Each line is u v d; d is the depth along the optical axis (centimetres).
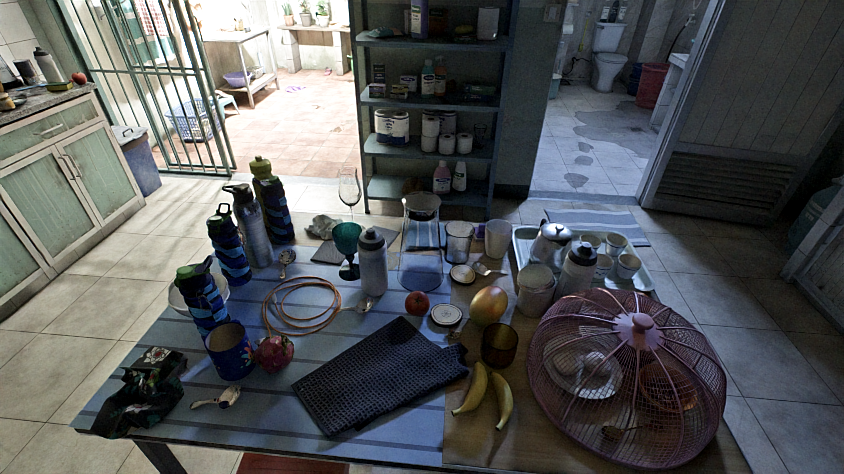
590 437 73.1
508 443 76.0
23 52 245.3
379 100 231.4
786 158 241.9
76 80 223.3
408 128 252.9
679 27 456.3
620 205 290.2
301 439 75.9
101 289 212.7
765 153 243.8
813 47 210.1
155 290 212.7
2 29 233.3
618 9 508.5
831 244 202.6
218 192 296.3
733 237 260.0
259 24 529.0
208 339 83.4
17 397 162.1
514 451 74.8
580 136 394.8
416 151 251.2
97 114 235.0
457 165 266.7
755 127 238.2
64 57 266.1
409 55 244.9
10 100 190.7
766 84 224.9
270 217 118.8
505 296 99.5
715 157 264.6
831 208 201.0
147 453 91.6
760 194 277.1
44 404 159.8
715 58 225.2
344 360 90.1
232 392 82.9
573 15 469.9
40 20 253.3
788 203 279.1
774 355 184.7
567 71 557.7
